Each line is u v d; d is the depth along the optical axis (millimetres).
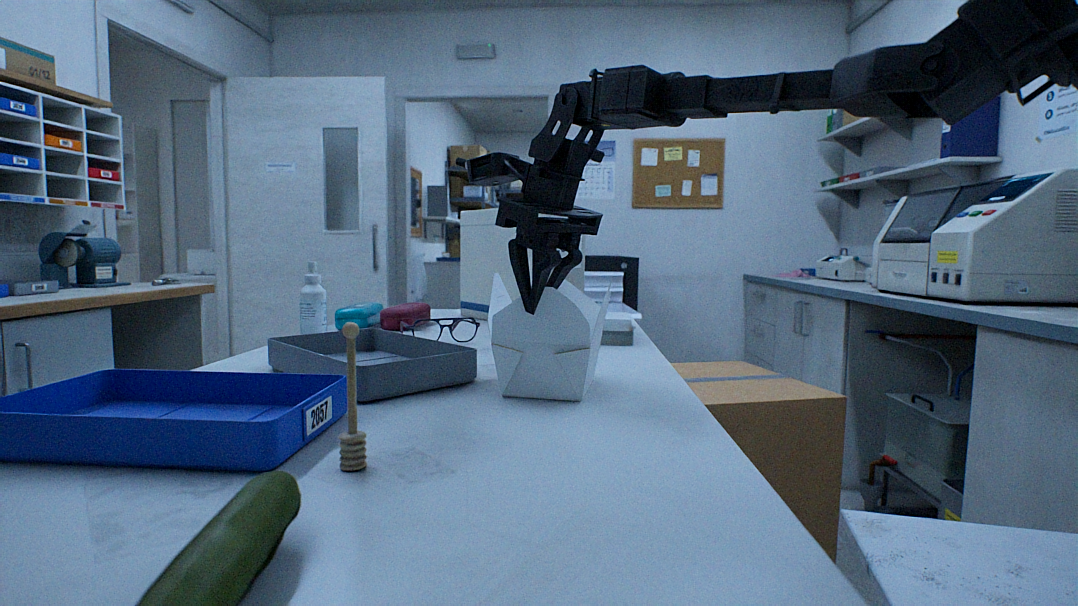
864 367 2602
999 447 1631
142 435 441
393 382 655
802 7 3939
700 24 3999
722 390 1929
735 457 485
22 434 447
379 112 3670
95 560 315
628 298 3437
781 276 3622
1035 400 1504
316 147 3699
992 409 1663
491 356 923
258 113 3689
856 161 3821
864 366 2601
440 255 6431
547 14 4069
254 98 3681
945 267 1954
